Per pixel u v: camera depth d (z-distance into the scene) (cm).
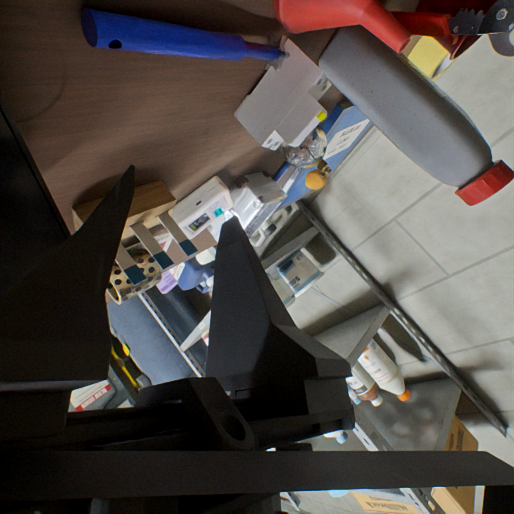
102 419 7.0
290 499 128.8
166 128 25.4
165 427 7.8
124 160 25.1
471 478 5.1
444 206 75.9
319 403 9.8
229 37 20.3
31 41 14.3
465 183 29.3
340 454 5.4
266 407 10.4
